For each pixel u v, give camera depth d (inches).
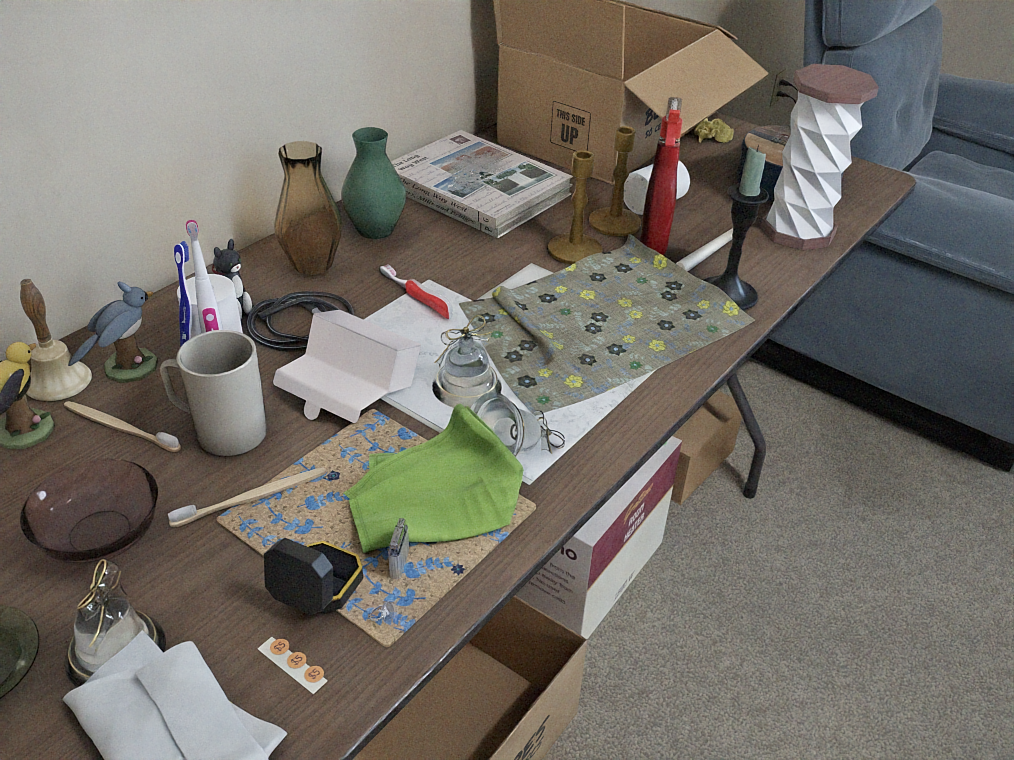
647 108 69.31
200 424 45.10
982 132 98.64
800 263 62.31
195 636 38.27
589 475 46.29
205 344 45.62
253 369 44.39
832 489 87.50
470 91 74.30
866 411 96.43
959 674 72.63
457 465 45.17
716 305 57.65
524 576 41.45
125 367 50.40
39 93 47.19
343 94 63.63
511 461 43.91
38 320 47.19
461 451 46.29
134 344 50.25
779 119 130.89
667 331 55.71
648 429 49.07
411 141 71.15
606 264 61.10
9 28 44.77
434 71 69.97
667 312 57.23
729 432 87.27
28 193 48.88
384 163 59.77
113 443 46.64
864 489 87.73
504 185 65.59
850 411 96.31
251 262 59.68
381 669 37.45
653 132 71.78
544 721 62.62
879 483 88.27
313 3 58.48
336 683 36.88
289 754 34.55
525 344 54.02
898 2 81.07
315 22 59.21
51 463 45.41
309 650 37.98
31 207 49.32
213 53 54.25
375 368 49.02
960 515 85.70
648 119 70.18
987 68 120.46
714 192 69.45
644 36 77.94
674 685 70.92
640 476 71.00
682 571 79.40
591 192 68.67
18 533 42.00
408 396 50.16
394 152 70.13
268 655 37.70
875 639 74.83
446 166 67.43
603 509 68.25
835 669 72.53
